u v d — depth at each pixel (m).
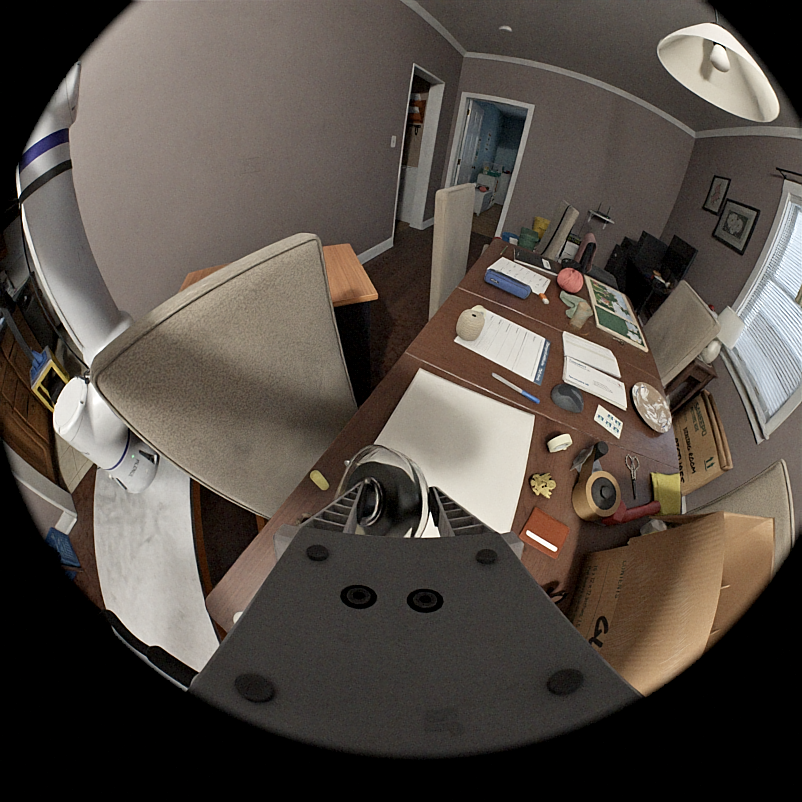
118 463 0.232
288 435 0.495
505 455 0.450
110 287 0.543
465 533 0.089
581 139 2.190
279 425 0.464
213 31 0.312
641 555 0.156
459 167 3.302
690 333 0.681
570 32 0.892
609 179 2.295
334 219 1.876
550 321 0.862
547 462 0.458
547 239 1.752
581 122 2.055
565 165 2.495
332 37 0.844
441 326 0.753
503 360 0.679
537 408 0.568
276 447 0.467
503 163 5.725
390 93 1.606
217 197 0.935
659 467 0.427
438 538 0.062
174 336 0.231
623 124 1.776
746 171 0.573
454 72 2.169
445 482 0.400
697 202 1.432
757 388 0.537
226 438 0.337
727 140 0.693
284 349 0.423
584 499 0.352
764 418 0.418
